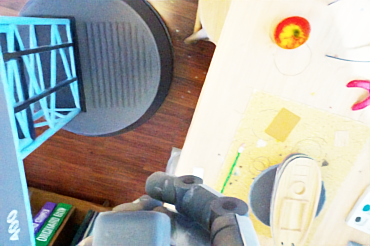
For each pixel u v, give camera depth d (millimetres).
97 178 1626
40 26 1092
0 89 321
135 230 79
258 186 757
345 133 732
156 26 1152
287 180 710
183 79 1464
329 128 736
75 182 1634
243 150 756
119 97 1185
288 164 689
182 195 219
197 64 1443
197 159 769
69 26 1090
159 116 1521
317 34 677
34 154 1590
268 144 751
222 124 741
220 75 706
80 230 1373
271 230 751
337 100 719
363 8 662
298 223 741
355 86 699
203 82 1467
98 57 1142
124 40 1121
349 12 664
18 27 1117
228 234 167
